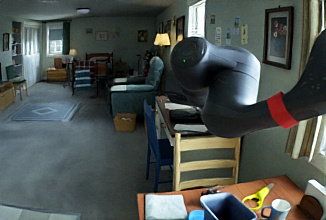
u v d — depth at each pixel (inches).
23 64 231.25
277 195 38.76
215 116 15.90
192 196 39.62
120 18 304.70
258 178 63.17
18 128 130.18
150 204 36.09
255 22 63.88
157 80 158.87
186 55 16.70
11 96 177.41
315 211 30.11
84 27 297.27
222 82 16.77
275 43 54.42
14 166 87.00
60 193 76.06
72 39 297.77
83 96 219.89
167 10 221.79
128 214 70.62
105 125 149.51
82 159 104.02
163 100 102.87
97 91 230.28
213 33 99.27
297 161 46.40
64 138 124.59
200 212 34.37
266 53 58.86
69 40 295.26
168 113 85.55
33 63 266.69
